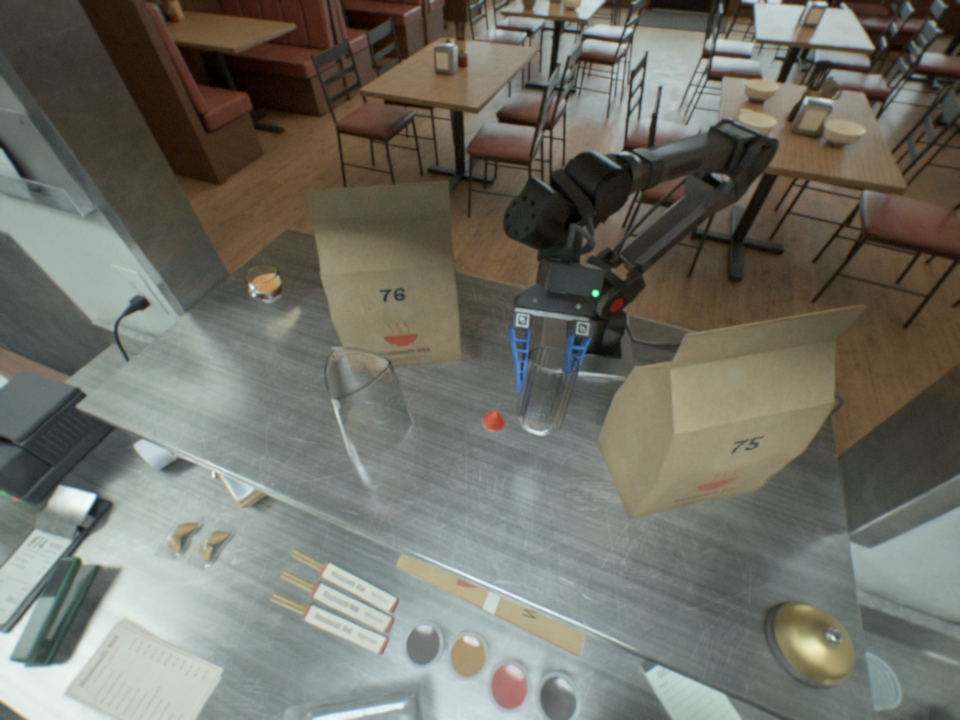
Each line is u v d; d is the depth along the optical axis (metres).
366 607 0.732
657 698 0.658
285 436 0.706
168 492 0.870
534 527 0.610
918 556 0.591
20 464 0.807
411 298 0.683
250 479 0.658
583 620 0.537
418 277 0.663
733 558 0.583
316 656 0.693
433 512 0.625
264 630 0.717
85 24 0.621
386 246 0.645
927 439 0.521
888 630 0.693
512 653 0.695
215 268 0.932
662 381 0.480
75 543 0.802
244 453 0.686
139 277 0.857
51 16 0.586
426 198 0.621
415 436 0.705
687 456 0.500
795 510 0.624
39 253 0.968
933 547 0.567
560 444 0.694
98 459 0.917
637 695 0.660
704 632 0.528
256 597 0.748
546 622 0.708
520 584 0.563
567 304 0.575
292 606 0.735
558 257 0.574
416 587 0.757
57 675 0.679
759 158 0.628
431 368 0.796
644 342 0.814
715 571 0.572
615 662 0.687
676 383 0.458
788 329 0.443
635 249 0.706
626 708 0.650
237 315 0.887
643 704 0.653
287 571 0.771
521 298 0.572
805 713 0.479
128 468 0.904
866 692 0.491
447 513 0.624
